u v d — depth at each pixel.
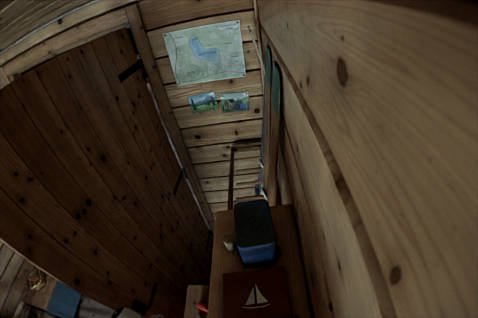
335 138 0.173
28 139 0.444
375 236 0.114
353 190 0.145
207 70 1.028
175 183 1.347
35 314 1.256
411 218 0.080
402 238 0.086
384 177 0.102
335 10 0.127
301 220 0.397
